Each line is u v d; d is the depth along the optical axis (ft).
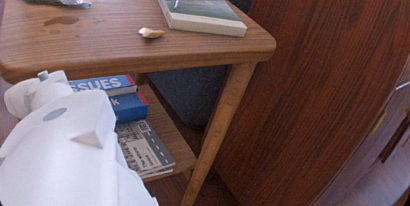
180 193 2.610
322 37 1.537
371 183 3.320
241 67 1.508
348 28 1.396
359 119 1.405
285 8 1.715
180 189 2.644
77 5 1.164
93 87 2.170
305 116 1.697
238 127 2.198
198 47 1.207
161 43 1.154
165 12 1.344
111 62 0.994
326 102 1.568
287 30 1.729
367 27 1.302
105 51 1.014
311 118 1.663
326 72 1.547
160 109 2.427
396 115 1.693
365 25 1.310
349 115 1.454
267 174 2.003
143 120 2.209
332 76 1.518
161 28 1.251
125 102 2.145
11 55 0.852
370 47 1.306
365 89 1.360
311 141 1.678
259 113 2.006
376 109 1.316
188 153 2.147
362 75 1.366
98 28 1.121
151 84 3.705
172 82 3.144
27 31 0.981
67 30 1.054
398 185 3.390
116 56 1.009
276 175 1.934
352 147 1.451
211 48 1.230
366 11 1.290
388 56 1.226
